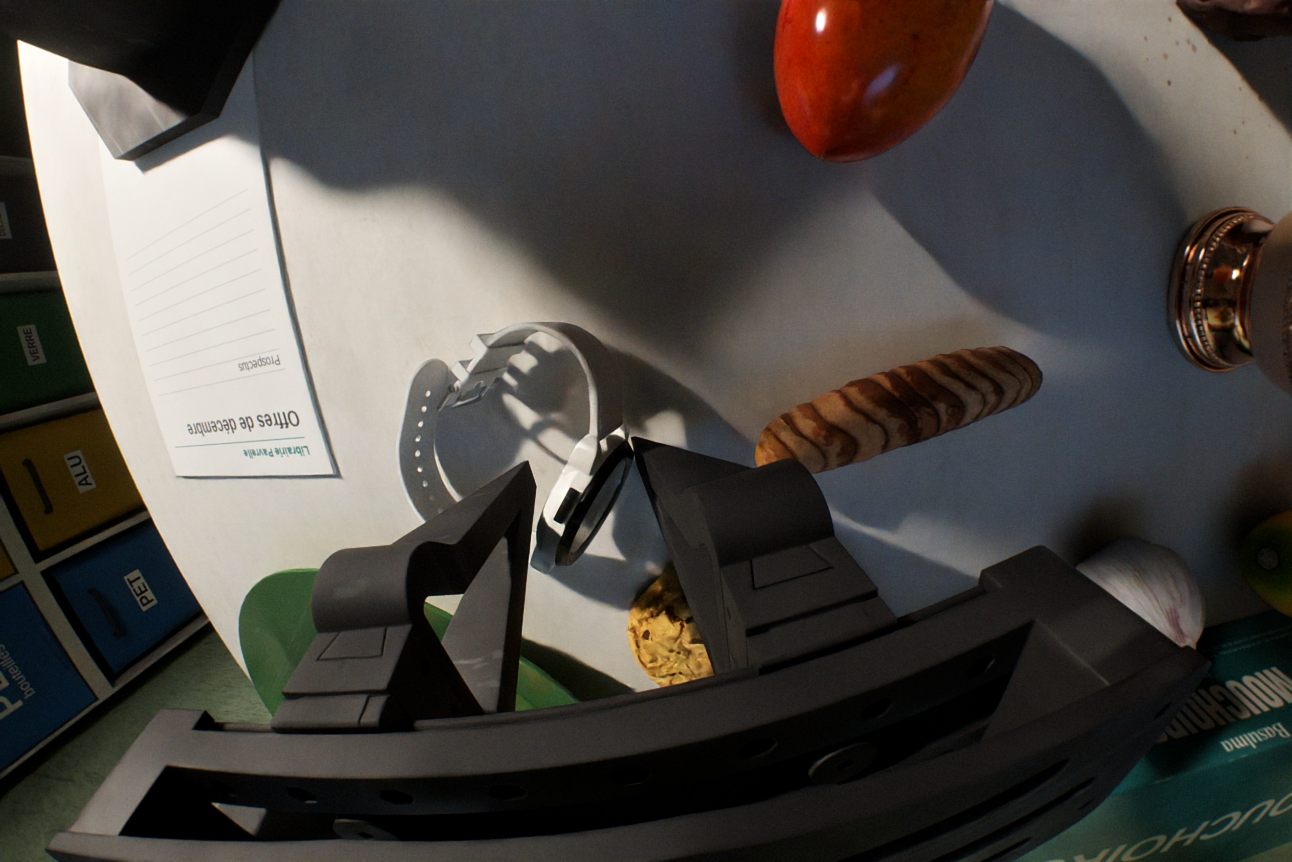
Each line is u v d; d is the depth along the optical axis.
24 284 0.648
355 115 0.134
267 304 0.159
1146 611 0.089
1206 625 0.115
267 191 0.147
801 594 0.053
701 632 0.091
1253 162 0.077
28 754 0.430
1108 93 0.087
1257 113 0.073
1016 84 0.094
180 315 0.173
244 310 0.163
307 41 0.130
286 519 0.192
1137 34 0.079
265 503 0.193
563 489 0.109
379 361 0.156
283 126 0.140
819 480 0.135
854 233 0.115
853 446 0.109
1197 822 0.077
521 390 0.148
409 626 0.061
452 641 0.093
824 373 0.127
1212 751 0.075
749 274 0.124
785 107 0.087
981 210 0.106
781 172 0.115
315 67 0.132
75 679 0.560
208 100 0.133
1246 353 0.080
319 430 0.169
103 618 0.669
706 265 0.126
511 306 0.141
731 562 0.062
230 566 0.217
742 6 0.105
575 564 0.162
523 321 0.141
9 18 0.078
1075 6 0.083
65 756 0.477
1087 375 0.109
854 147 0.083
